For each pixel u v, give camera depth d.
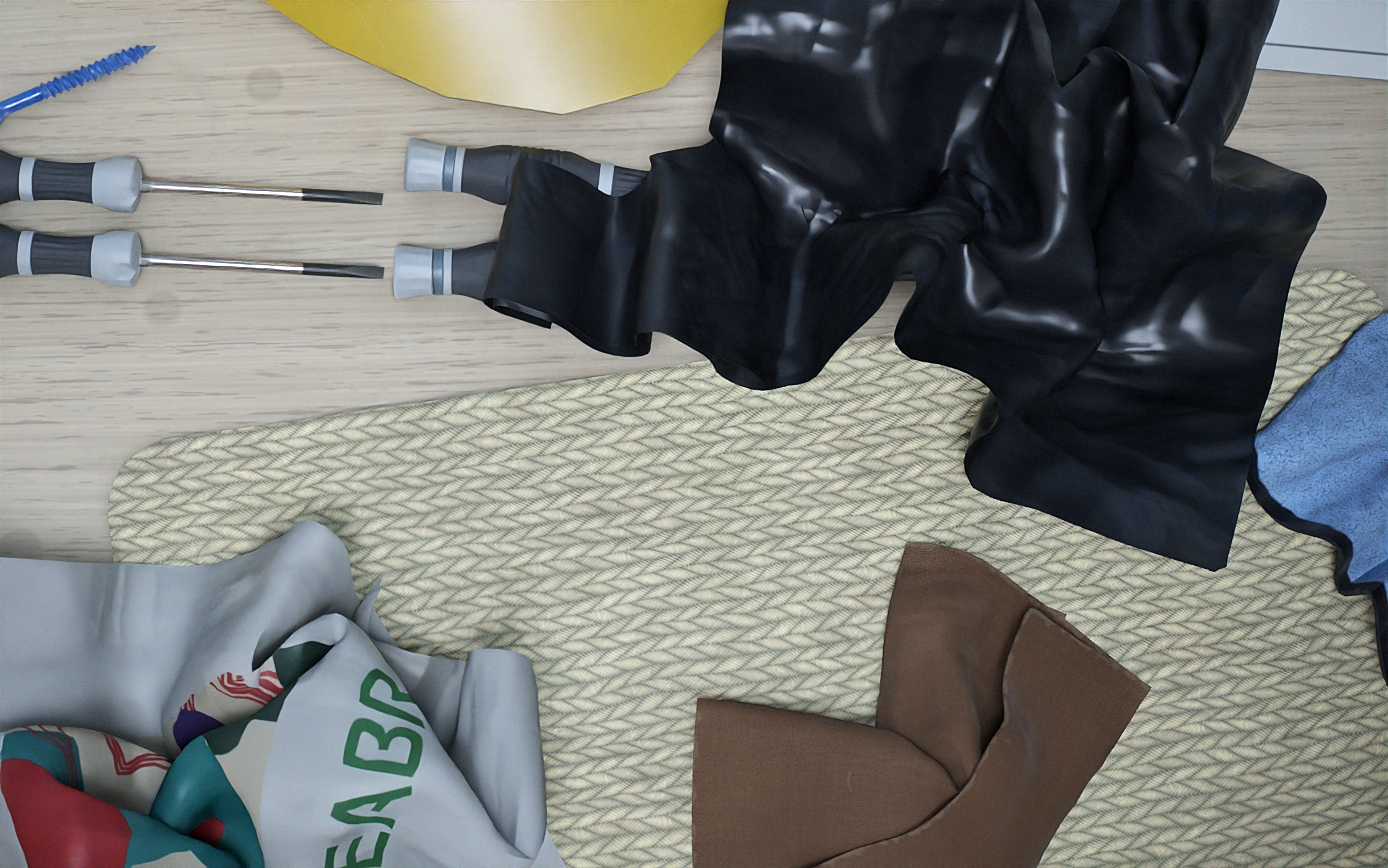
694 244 0.843
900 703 0.837
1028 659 0.840
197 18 0.912
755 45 0.855
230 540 0.865
